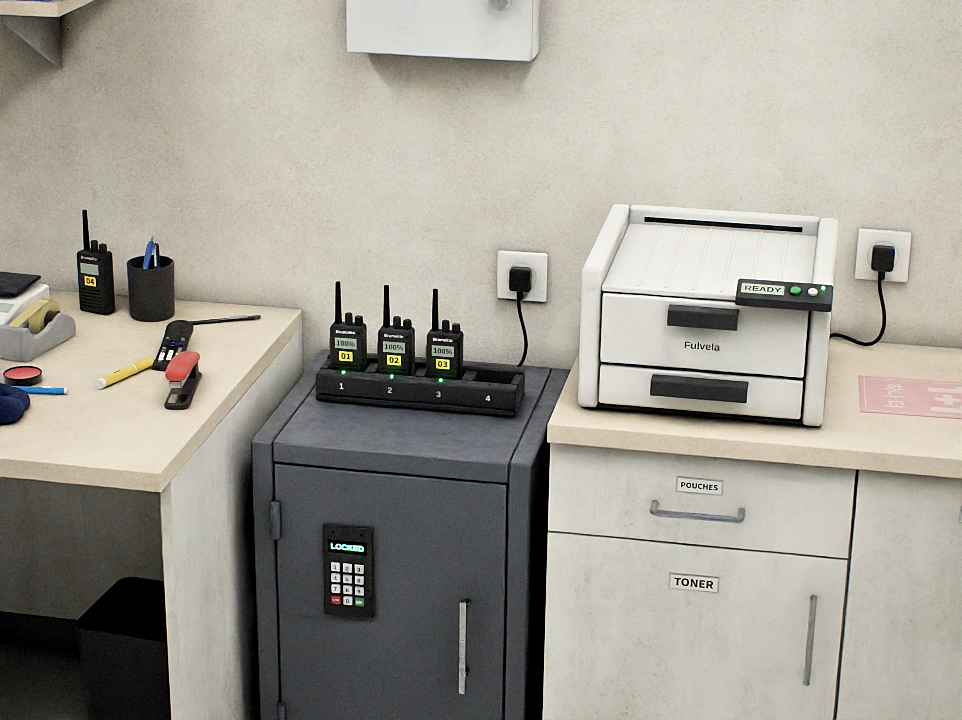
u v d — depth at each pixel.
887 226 3.131
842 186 3.123
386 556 3.033
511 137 3.201
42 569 3.650
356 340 3.139
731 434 2.820
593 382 2.874
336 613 3.076
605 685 3.002
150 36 3.261
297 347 3.366
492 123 3.199
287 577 3.080
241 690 3.192
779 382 2.816
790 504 2.840
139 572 3.611
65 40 3.293
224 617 3.068
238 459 3.076
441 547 3.009
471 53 3.076
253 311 3.361
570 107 3.164
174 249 3.387
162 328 3.274
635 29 3.100
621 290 2.816
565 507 2.911
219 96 3.274
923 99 3.050
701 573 2.906
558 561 2.945
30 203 3.410
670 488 2.868
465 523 2.986
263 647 3.133
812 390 2.813
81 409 2.931
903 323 3.181
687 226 3.102
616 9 3.095
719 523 2.872
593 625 2.971
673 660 2.965
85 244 3.316
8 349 3.113
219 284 3.393
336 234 3.319
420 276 3.316
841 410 2.913
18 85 3.338
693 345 2.820
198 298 3.410
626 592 2.940
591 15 3.106
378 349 3.139
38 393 2.986
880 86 3.056
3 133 3.374
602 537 2.918
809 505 2.835
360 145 3.256
